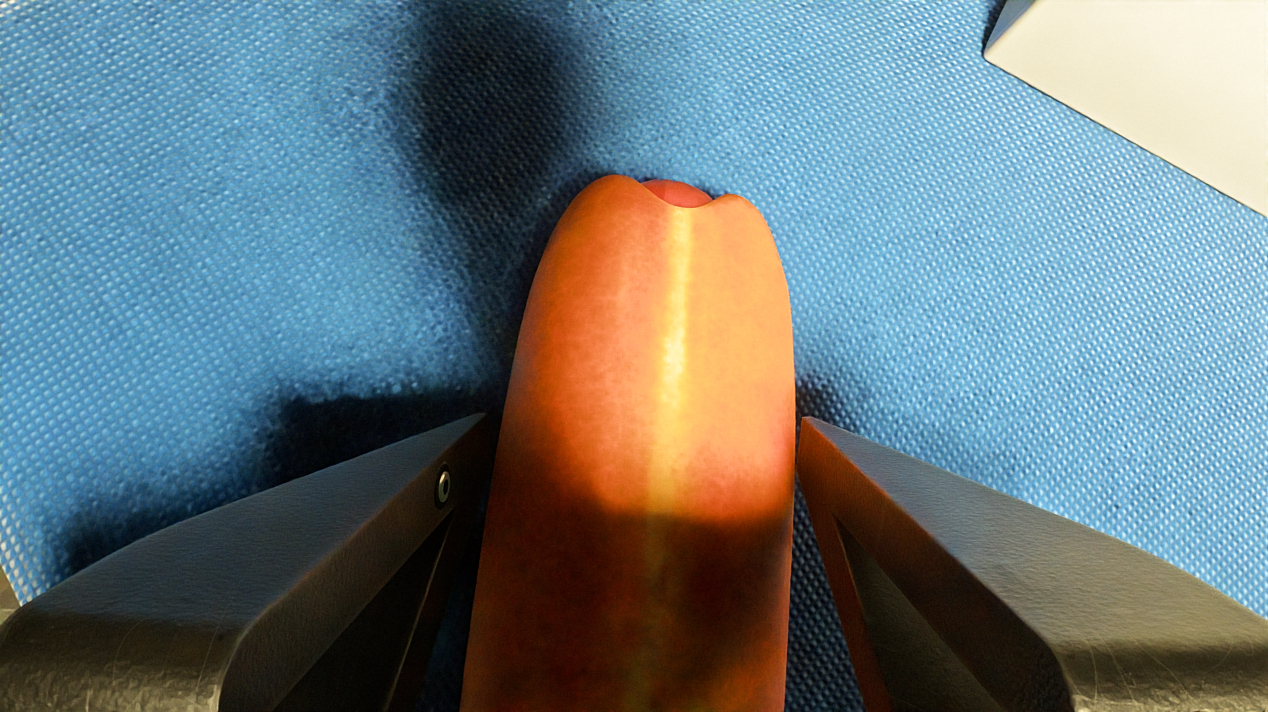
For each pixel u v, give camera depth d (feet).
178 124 0.532
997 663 0.263
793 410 0.480
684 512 0.424
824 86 0.606
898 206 0.595
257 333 0.513
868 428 0.558
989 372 0.579
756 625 0.425
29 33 0.530
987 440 0.568
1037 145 0.621
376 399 0.516
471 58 0.571
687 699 0.403
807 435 0.458
